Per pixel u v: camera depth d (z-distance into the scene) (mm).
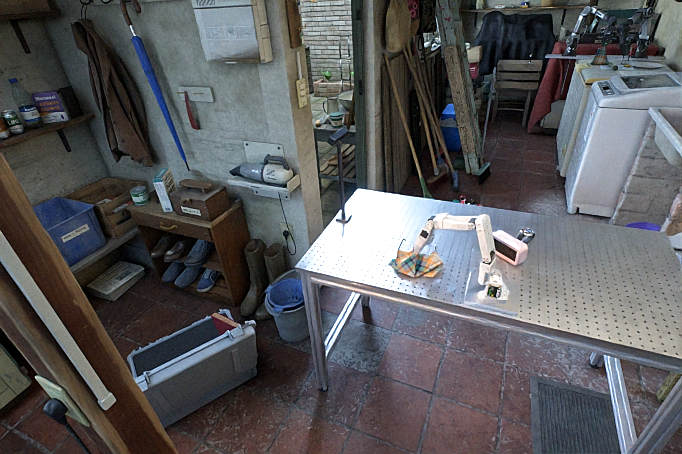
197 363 1373
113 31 1923
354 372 1880
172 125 2027
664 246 1357
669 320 1075
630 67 3201
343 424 1663
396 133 3134
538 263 1319
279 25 1552
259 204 2152
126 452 790
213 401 1792
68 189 2365
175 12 1718
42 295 574
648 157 2490
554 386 1748
